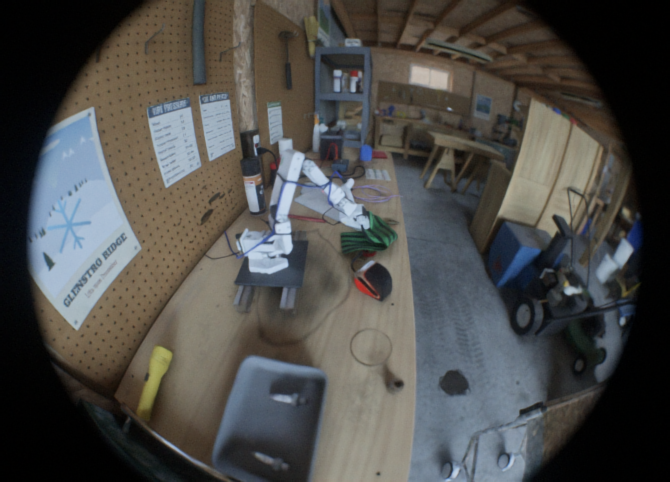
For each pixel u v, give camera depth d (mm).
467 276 1679
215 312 419
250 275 466
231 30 392
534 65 1542
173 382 275
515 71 2289
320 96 1378
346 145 1598
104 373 196
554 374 800
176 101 340
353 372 336
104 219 236
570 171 1130
